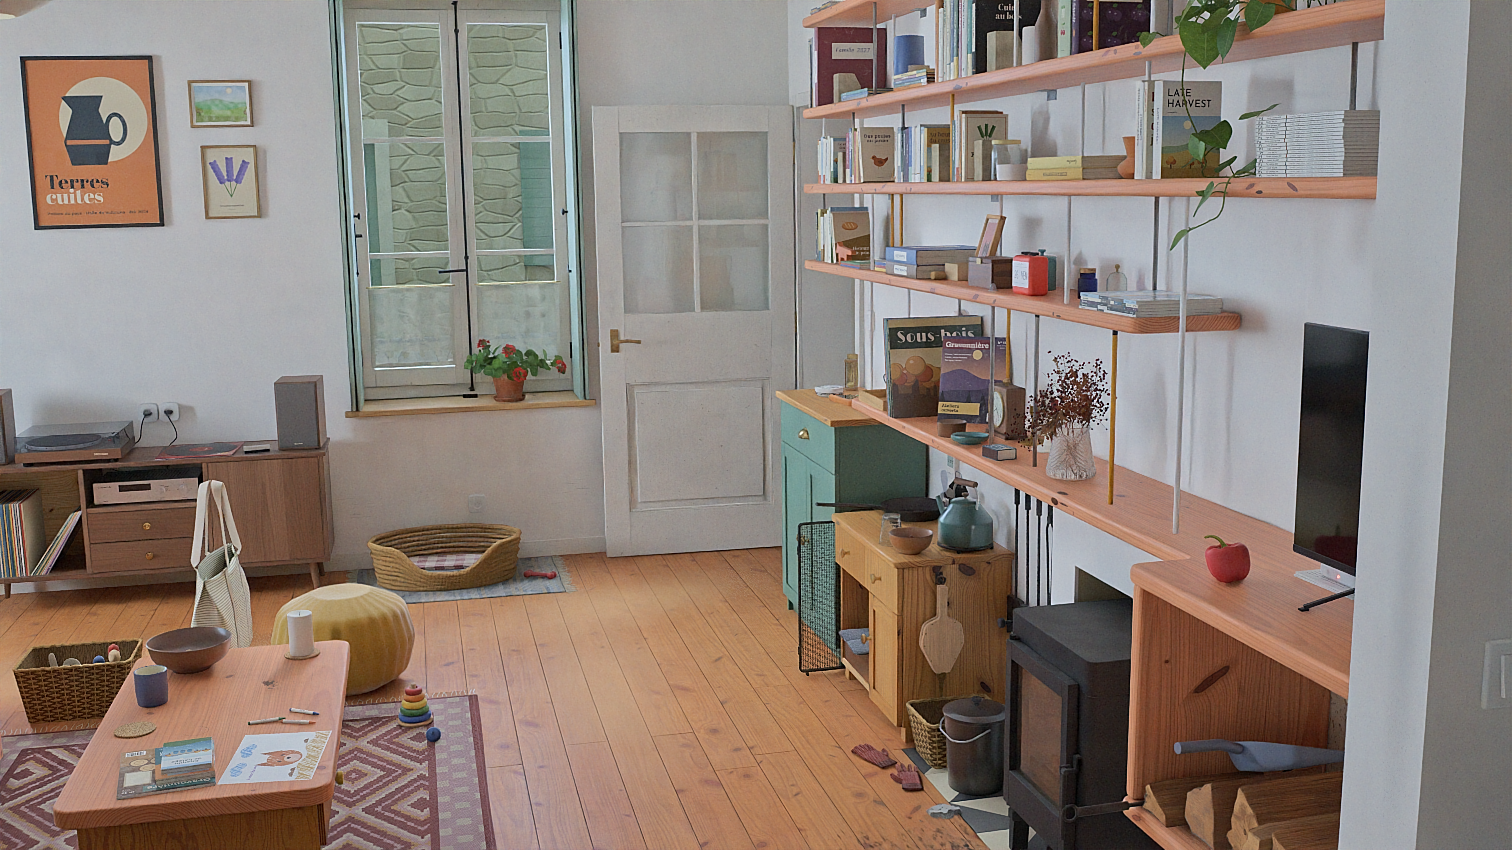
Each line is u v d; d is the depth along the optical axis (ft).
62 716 15.500
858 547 15.565
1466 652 5.069
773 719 15.386
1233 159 9.276
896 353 14.831
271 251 20.745
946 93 13.464
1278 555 9.208
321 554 20.249
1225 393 10.583
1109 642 11.085
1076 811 9.063
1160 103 9.702
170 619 19.259
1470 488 4.963
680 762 14.268
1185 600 8.389
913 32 16.646
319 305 21.023
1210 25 8.727
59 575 19.453
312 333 21.061
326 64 20.525
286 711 11.934
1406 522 5.124
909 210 17.111
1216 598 8.286
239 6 20.125
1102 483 11.496
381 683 16.203
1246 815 8.235
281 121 20.500
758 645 17.881
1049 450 12.818
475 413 21.815
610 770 14.090
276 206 20.665
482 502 21.927
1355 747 5.474
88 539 19.463
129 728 11.521
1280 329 9.857
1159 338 11.491
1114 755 10.793
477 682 16.663
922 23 16.342
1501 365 4.914
